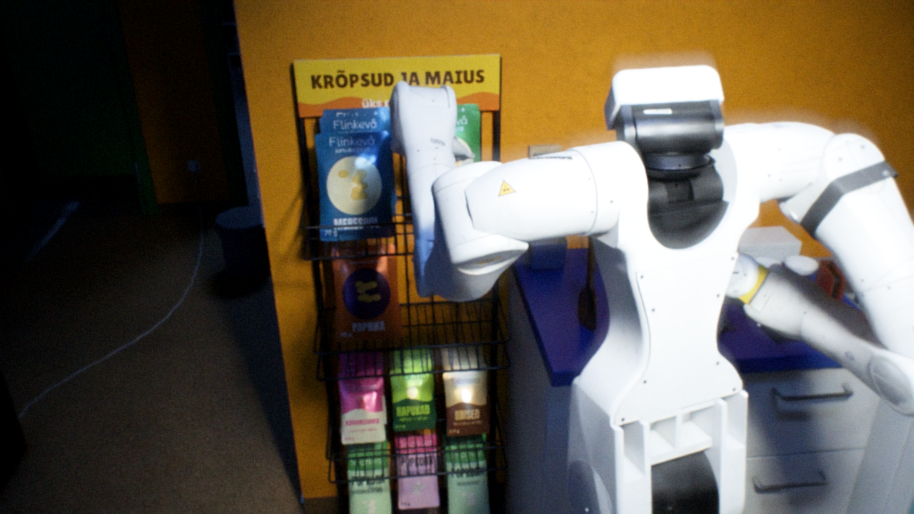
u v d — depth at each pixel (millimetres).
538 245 1895
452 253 843
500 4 1742
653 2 1776
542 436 1693
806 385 1656
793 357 1591
